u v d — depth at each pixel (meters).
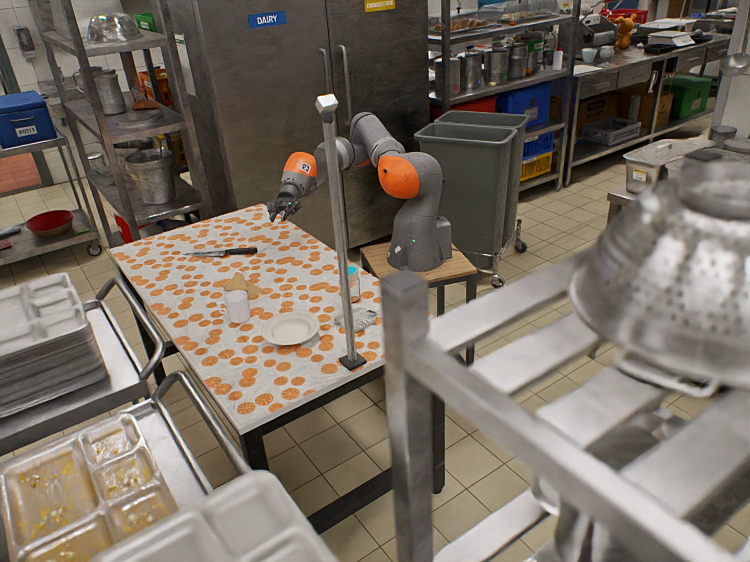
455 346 0.596
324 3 2.959
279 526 0.801
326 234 3.534
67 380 1.442
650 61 4.614
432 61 4.874
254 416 1.518
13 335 1.431
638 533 0.408
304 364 1.693
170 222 3.538
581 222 4.101
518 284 0.686
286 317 1.862
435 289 3.451
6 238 4.080
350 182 3.484
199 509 0.810
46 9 4.852
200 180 3.154
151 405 1.405
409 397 0.638
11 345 1.401
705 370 0.529
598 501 0.432
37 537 1.050
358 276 2.118
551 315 3.143
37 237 4.061
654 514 0.409
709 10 7.159
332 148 1.360
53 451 1.218
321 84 3.125
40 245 3.942
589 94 4.364
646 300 0.554
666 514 0.408
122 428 1.279
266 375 1.661
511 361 0.564
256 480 0.852
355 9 3.068
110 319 1.735
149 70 3.579
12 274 3.977
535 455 0.477
